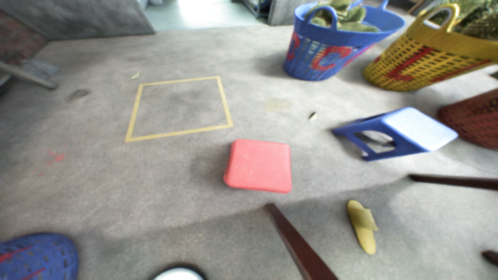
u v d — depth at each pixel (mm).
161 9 2084
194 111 912
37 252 440
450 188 646
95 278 472
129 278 472
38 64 1119
